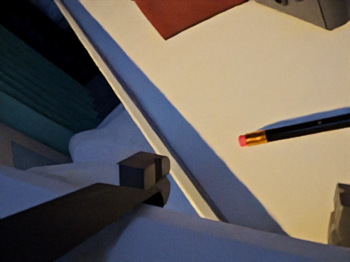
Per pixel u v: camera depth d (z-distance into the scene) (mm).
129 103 231
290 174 149
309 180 143
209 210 156
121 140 625
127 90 242
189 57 229
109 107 1859
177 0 220
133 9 313
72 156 638
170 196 503
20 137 661
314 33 178
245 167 165
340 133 144
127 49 282
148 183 89
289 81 173
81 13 387
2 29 984
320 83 161
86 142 631
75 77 2111
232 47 210
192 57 228
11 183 51
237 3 222
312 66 169
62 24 2101
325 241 127
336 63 161
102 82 2031
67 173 80
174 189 506
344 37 165
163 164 97
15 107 795
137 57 267
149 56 258
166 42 254
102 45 313
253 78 188
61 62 1981
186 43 239
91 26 350
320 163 143
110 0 355
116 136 638
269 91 178
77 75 2095
